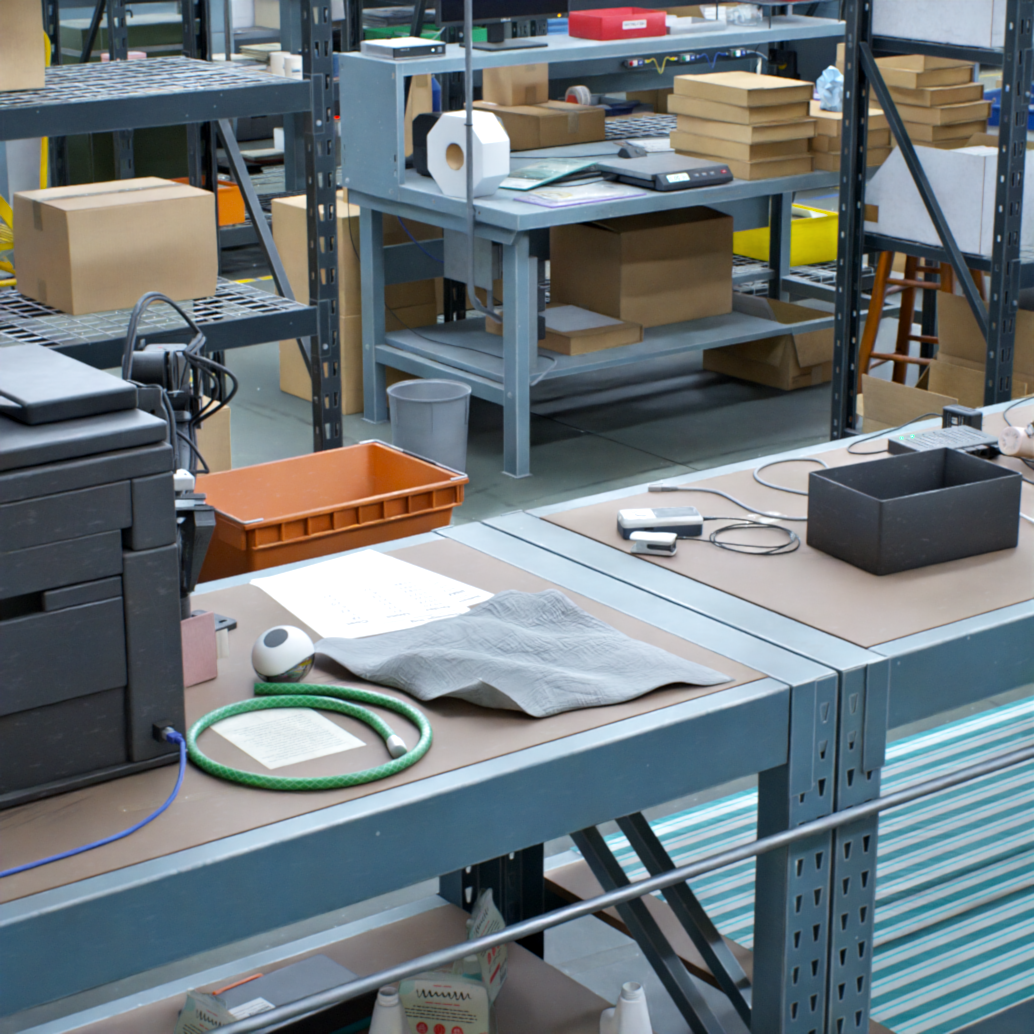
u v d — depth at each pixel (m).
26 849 2.521
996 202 6.135
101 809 2.616
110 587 2.618
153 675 2.679
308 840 2.567
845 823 3.051
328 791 2.660
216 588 3.315
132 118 5.327
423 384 6.946
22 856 2.505
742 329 7.537
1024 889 3.739
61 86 5.522
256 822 2.583
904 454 3.538
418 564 3.407
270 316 5.667
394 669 2.952
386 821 2.626
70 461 2.562
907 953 3.541
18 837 2.549
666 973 3.334
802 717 2.981
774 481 3.791
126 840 2.541
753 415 7.590
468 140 6.719
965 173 6.306
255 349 8.459
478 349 7.294
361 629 3.151
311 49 5.558
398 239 7.577
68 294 5.643
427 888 4.423
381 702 2.889
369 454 5.858
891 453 3.918
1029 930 3.609
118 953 2.456
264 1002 3.303
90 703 2.652
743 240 8.987
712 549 3.467
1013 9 5.973
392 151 7.066
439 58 7.077
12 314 5.704
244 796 2.648
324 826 2.578
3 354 2.801
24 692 2.585
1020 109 6.052
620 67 10.549
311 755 2.755
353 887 2.621
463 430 6.823
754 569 3.381
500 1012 3.380
